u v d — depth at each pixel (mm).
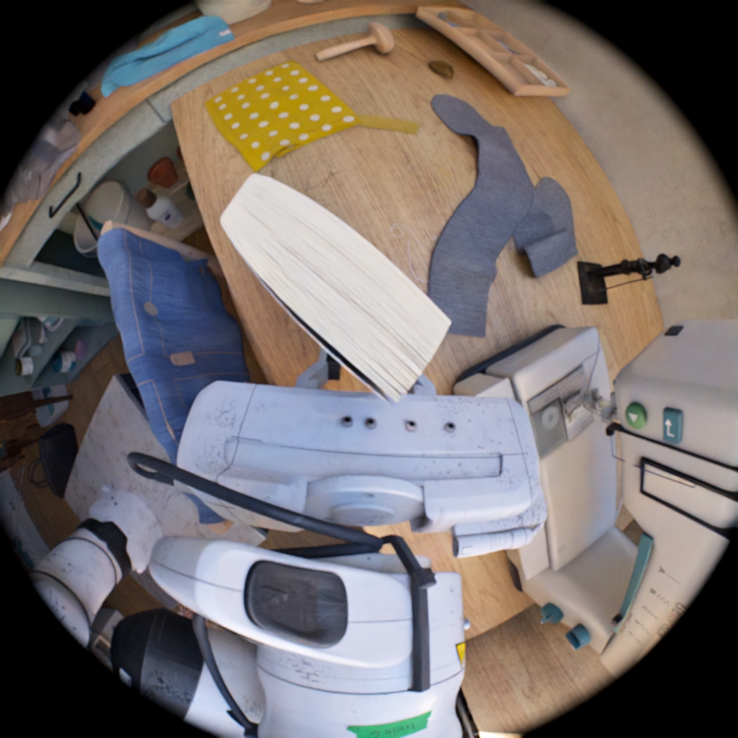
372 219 284
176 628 86
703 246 189
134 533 328
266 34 216
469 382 262
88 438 372
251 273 278
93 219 511
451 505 121
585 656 180
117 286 208
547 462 226
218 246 273
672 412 77
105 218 608
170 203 605
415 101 276
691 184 154
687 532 60
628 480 117
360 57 264
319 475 131
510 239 297
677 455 76
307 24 223
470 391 240
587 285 305
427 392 179
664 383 86
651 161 206
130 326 211
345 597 62
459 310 292
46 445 719
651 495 94
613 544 220
